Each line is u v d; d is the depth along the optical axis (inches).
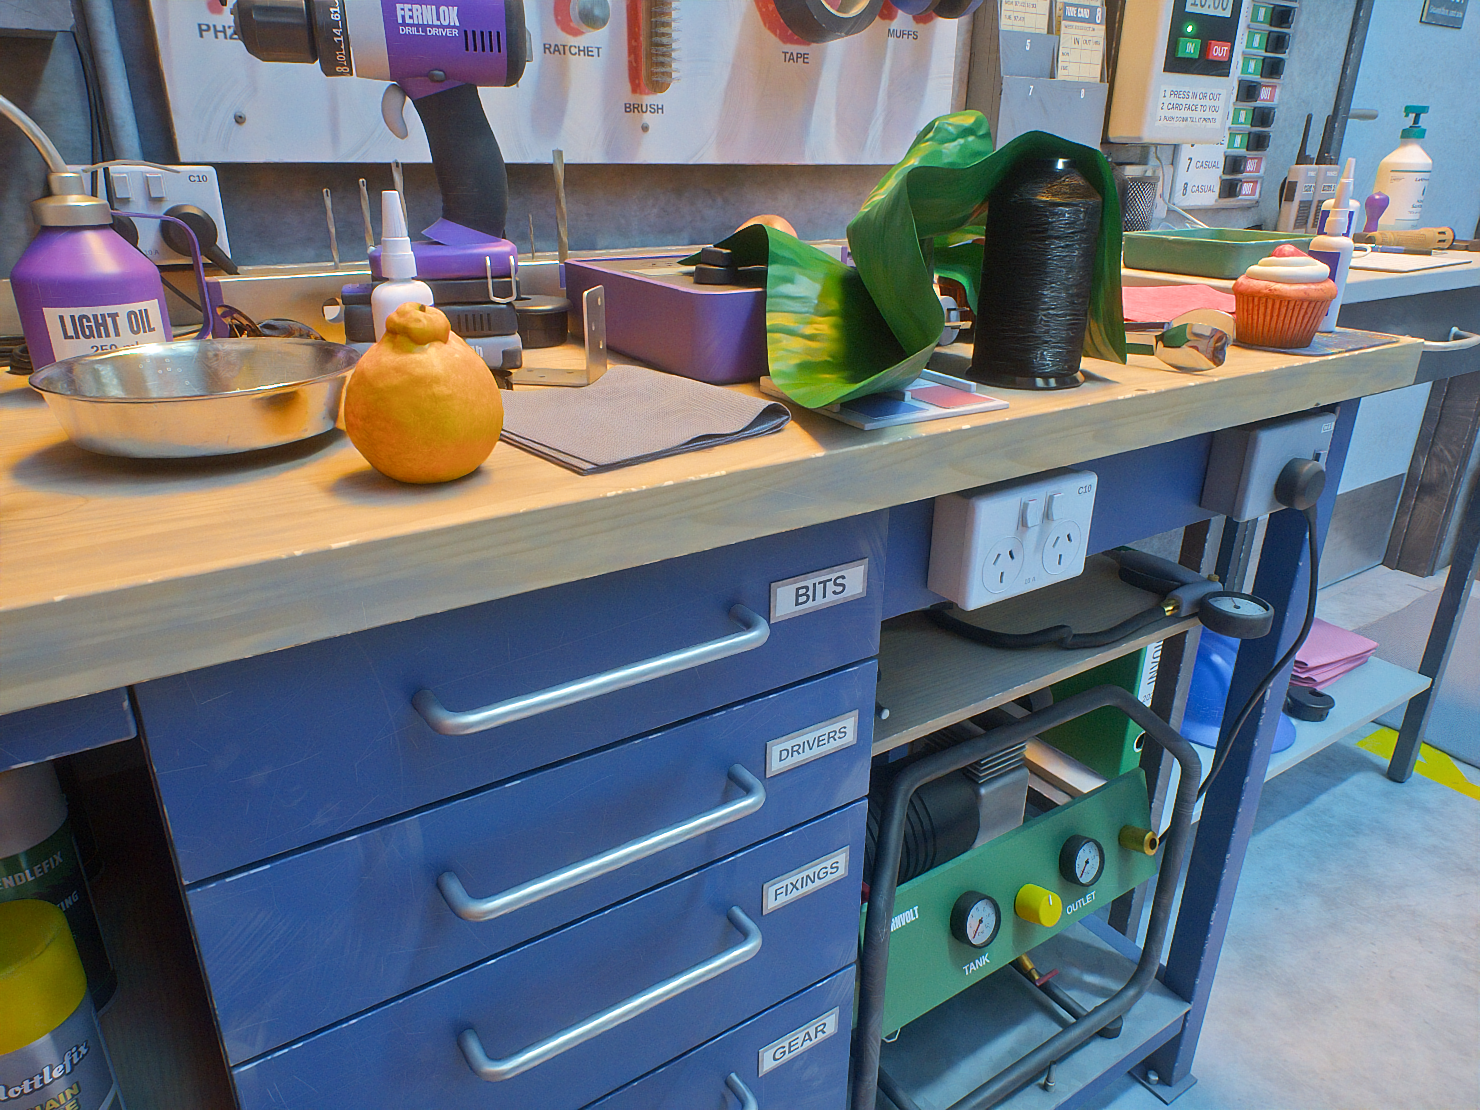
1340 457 35.89
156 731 16.21
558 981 23.04
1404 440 101.33
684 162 41.43
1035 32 49.58
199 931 17.74
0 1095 19.60
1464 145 88.49
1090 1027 42.46
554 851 21.71
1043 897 36.83
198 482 18.17
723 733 23.41
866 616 24.87
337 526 16.17
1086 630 36.53
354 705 17.99
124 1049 25.50
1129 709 39.40
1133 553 41.24
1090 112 52.34
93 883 31.12
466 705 19.29
